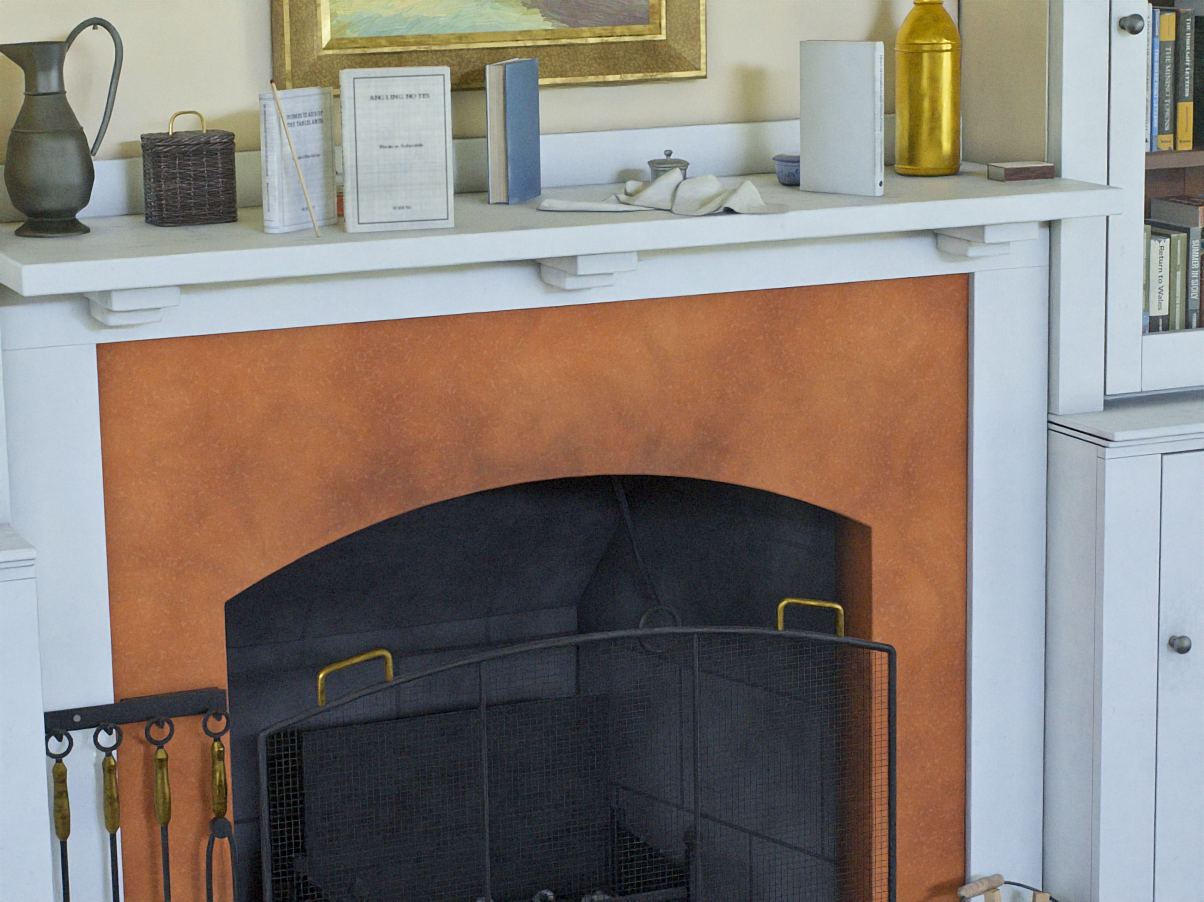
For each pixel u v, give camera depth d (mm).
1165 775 4259
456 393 3908
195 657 3829
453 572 4623
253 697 4598
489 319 3909
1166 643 4221
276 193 3701
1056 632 4288
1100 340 4234
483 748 3912
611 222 3760
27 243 3661
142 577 3784
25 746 3594
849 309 4114
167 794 3781
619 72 4137
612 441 4008
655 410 4025
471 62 4063
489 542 4601
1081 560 4209
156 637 3804
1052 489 4262
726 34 4236
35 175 3688
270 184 3700
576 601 4779
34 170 3688
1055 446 4244
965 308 4186
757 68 4264
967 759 4311
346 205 3697
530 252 3709
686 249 3987
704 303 4026
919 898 4322
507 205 3958
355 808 4399
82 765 3780
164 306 3576
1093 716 4252
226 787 3813
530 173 4024
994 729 4306
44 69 3694
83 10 3875
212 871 3888
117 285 3512
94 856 3806
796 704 4410
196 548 3805
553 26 4116
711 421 4060
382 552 4532
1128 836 4250
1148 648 4209
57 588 3728
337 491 3866
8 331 3650
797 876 4460
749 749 4506
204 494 3797
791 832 4457
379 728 4393
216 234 3714
